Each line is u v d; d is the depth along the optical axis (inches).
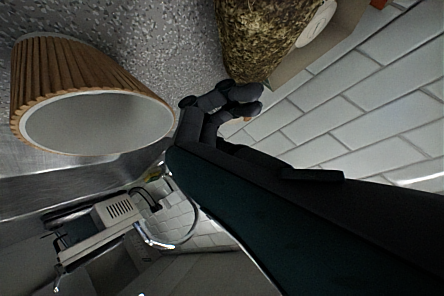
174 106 10.36
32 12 3.69
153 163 20.27
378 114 10.25
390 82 9.63
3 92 4.91
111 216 21.70
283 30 4.55
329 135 12.06
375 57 9.74
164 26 5.41
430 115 9.04
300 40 9.38
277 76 11.75
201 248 26.01
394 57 9.30
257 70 6.67
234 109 3.83
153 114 6.07
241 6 4.03
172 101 9.73
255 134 15.58
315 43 10.20
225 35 5.35
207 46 7.10
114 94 6.61
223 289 15.34
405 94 9.44
